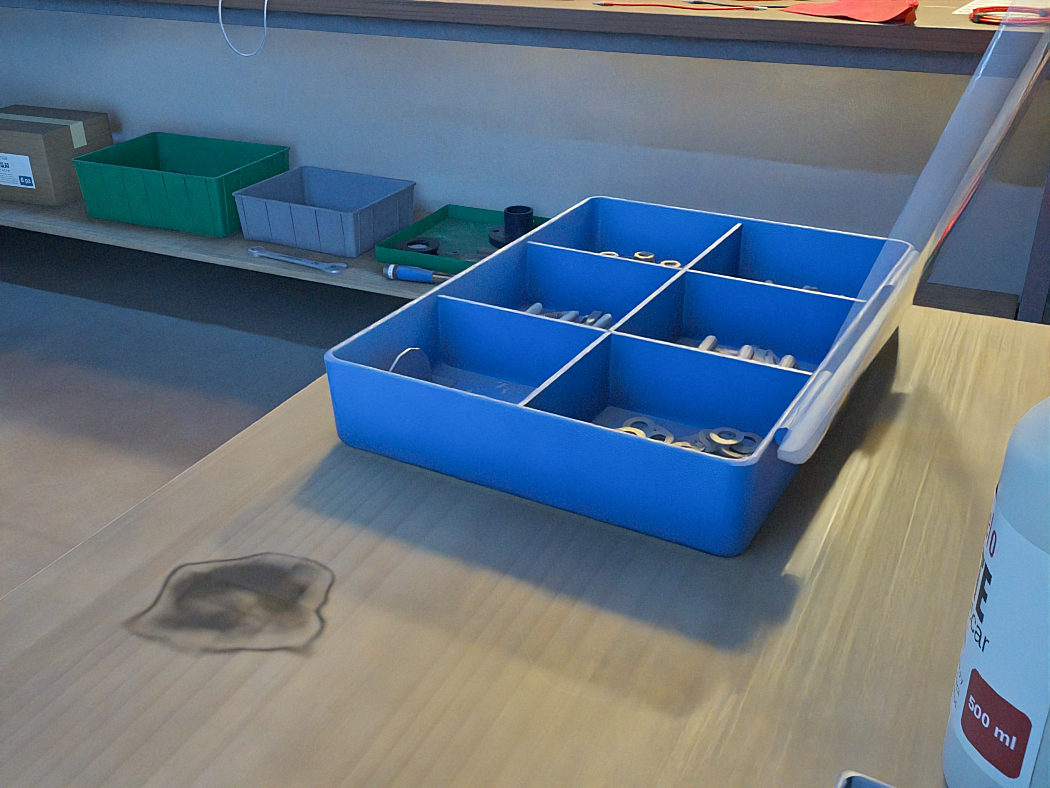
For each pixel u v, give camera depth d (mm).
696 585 446
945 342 652
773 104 2481
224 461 539
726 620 426
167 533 484
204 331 2791
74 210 2997
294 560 465
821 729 374
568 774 357
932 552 464
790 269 704
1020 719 307
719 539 454
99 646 418
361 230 2617
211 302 2964
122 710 387
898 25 1685
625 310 665
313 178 2926
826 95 2422
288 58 3005
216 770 361
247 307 2929
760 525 472
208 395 2471
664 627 422
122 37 3231
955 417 569
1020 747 310
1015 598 299
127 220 2878
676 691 391
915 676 397
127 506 2065
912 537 474
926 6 1848
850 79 2387
